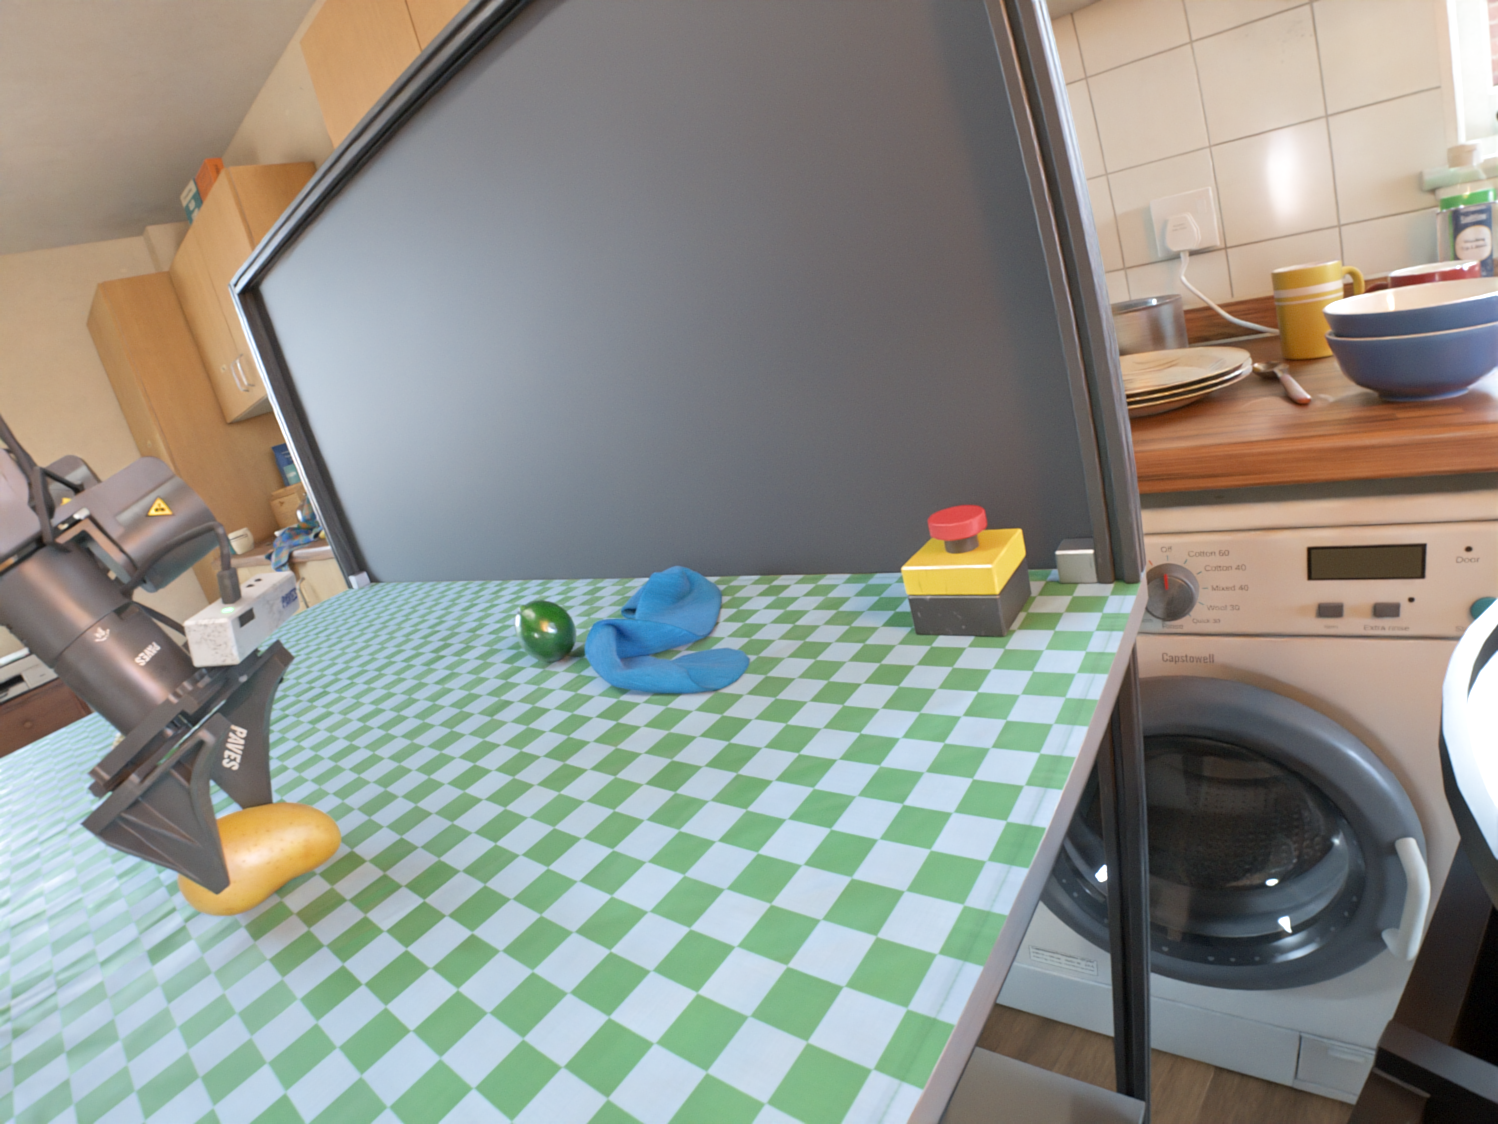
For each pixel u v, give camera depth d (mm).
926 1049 219
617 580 873
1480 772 125
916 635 515
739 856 344
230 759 419
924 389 554
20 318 2661
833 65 482
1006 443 532
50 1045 313
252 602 350
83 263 2842
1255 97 837
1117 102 939
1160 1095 839
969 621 484
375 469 1162
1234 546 593
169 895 434
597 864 366
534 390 830
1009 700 403
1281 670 612
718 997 264
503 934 329
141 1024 316
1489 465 433
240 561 2450
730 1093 222
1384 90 750
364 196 881
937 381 545
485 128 705
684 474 743
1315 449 501
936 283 512
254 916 389
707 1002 263
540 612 645
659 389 716
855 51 468
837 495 644
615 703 549
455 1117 235
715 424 692
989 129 443
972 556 481
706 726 477
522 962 308
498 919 341
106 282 2474
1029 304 479
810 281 571
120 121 2073
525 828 416
